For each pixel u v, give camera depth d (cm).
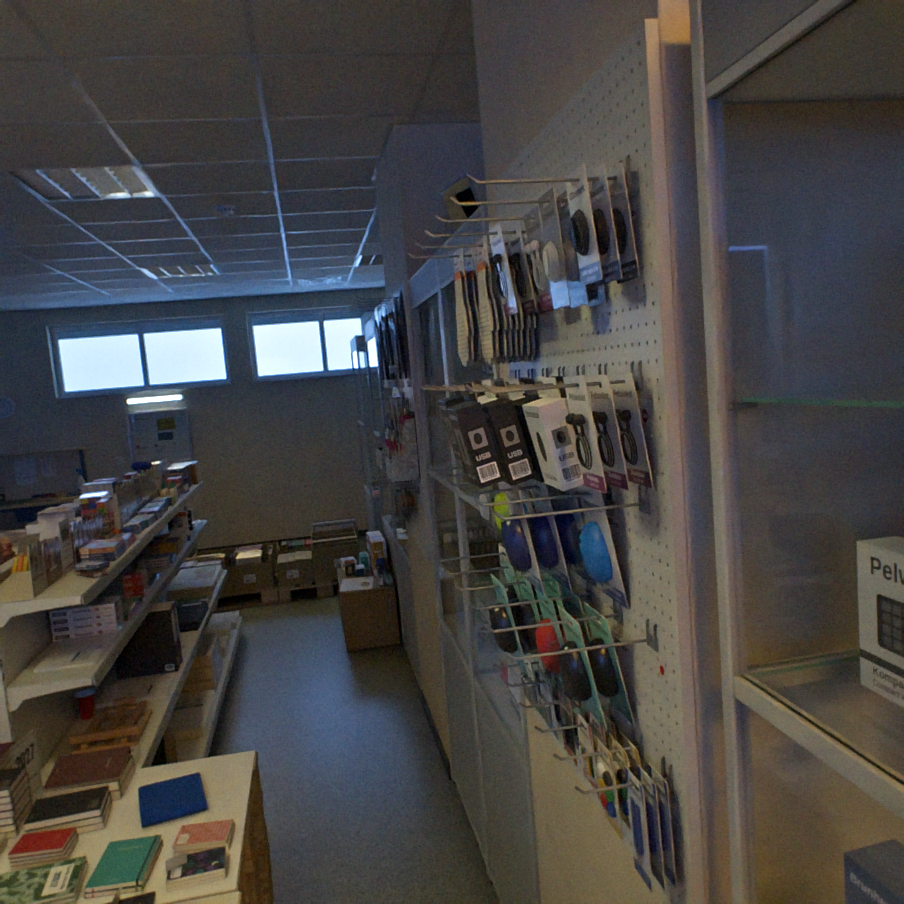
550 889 197.3
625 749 122.1
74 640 314.4
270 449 919.6
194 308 890.0
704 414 102.6
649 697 116.8
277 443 920.5
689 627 105.0
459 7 229.9
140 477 439.8
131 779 269.1
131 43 235.7
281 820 341.4
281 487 925.9
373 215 511.8
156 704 347.4
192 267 666.1
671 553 104.3
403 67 271.5
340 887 292.8
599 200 105.3
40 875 212.8
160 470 498.5
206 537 915.5
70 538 315.7
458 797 347.8
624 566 121.2
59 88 264.5
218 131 322.0
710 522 104.1
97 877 210.2
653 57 97.0
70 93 269.5
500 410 124.4
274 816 345.1
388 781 366.8
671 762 111.3
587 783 151.4
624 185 102.6
